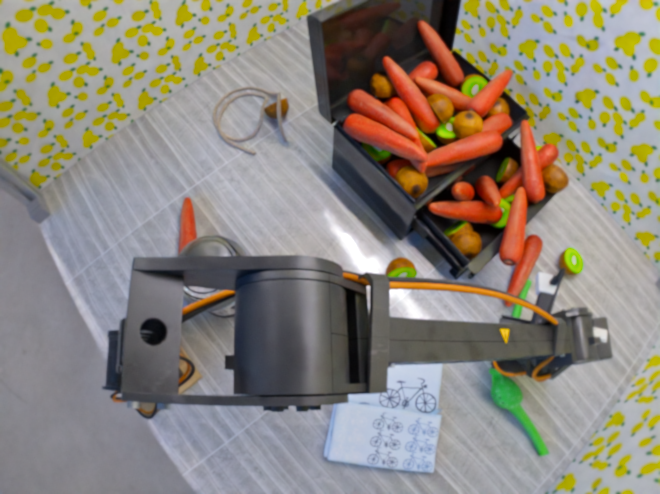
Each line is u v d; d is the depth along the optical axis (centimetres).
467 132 66.0
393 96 71.8
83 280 73.1
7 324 148.5
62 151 77.3
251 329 21.8
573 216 79.4
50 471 127.4
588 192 81.7
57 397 138.7
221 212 78.6
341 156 74.8
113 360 49.0
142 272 22.3
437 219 76.0
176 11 71.7
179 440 63.2
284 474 61.7
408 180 64.1
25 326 148.6
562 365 41.2
